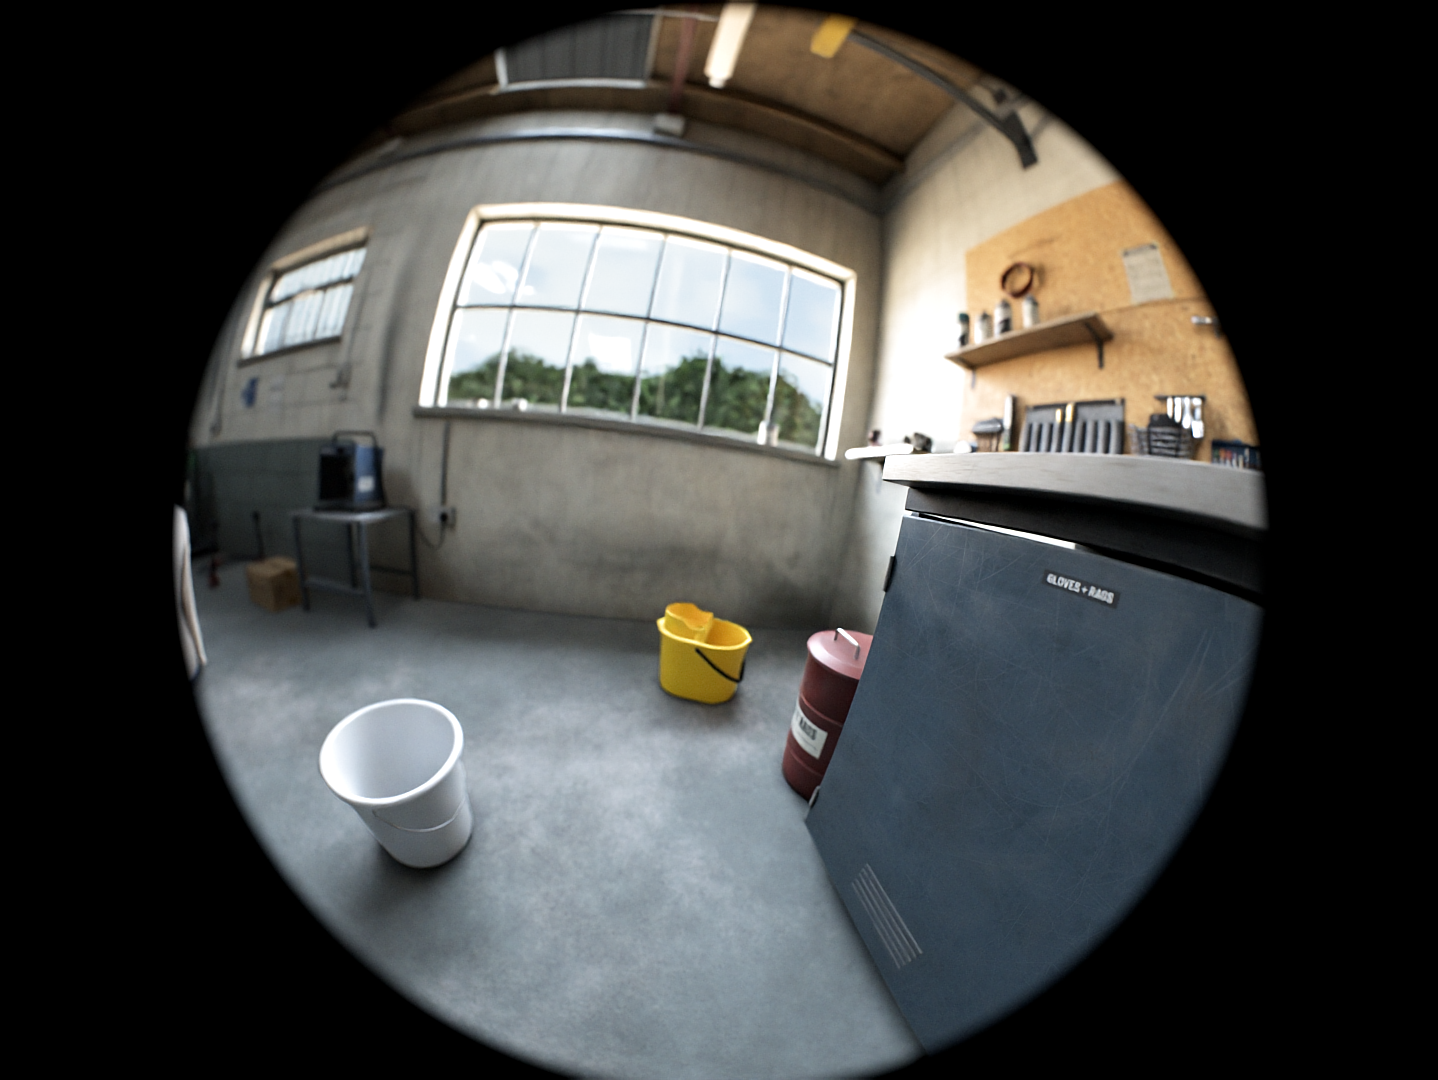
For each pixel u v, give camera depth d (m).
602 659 1.367
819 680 0.756
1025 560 0.283
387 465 1.337
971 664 0.334
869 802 0.448
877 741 0.468
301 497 1.189
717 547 1.846
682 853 0.593
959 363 1.074
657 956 0.354
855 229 1.570
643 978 0.306
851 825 0.473
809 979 0.318
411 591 1.508
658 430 1.614
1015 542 0.297
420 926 0.246
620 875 0.511
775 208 1.456
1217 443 0.256
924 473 0.405
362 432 1.079
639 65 0.754
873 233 1.596
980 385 1.046
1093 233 0.423
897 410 1.599
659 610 1.854
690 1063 0.152
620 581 1.771
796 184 1.429
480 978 0.209
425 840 0.362
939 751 0.350
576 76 0.757
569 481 1.601
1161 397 0.377
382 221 0.912
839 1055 0.152
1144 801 0.103
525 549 1.622
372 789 0.408
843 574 2.010
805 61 0.673
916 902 0.289
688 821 0.684
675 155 1.251
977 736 0.302
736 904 0.482
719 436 1.685
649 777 0.805
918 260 1.334
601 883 0.483
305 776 0.369
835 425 1.875
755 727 1.087
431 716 0.537
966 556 0.364
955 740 0.331
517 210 1.200
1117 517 0.196
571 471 1.593
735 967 0.346
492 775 0.670
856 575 1.876
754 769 0.889
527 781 0.690
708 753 0.935
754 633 1.895
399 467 1.360
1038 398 0.806
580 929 0.374
